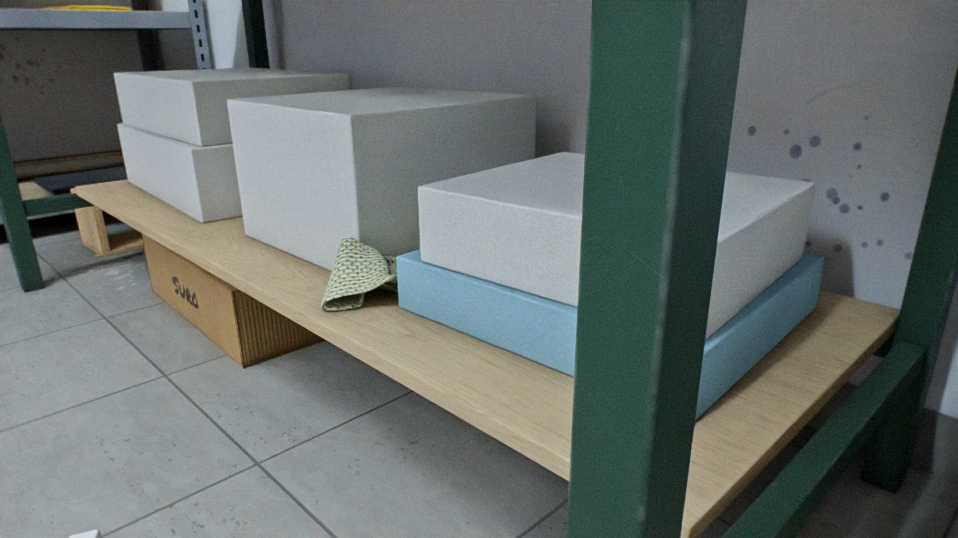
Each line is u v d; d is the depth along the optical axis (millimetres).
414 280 671
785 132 767
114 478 742
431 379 555
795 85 746
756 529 409
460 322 638
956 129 585
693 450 456
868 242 731
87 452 789
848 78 705
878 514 675
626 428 233
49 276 1381
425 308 670
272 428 834
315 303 717
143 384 944
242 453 784
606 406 238
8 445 804
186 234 976
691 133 195
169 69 2094
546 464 465
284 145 816
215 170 1023
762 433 475
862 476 723
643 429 228
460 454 778
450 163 824
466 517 676
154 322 1151
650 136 198
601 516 254
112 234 1676
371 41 1296
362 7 1290
